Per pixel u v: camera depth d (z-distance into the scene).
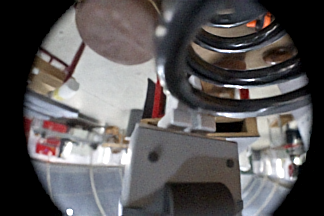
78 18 0.362
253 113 0.078
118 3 0.319
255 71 0.081
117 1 0.315
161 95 0.948
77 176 6.174
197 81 0.114
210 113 0.085
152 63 1.562
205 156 0.083
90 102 2.976
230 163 0.086
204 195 0.064
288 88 1.227
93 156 7.860
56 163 5.798
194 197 0.061
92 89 2.331
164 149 0.075
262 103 0.073
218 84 0.094
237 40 0.096
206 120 0.093
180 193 0.061
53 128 5.191
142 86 2.102
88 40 0.446
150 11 0.353
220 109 0.080
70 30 1.116
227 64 0.399
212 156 0.085
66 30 1.109
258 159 9.011
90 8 0.327
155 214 0.055
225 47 0.101
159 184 0.067
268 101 0.071
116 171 8.768
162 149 0.074
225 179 0.082
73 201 5.099
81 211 5.004
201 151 0.083
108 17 0.362
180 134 0.082
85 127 4.858
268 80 0.076
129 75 1.837
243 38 0.094
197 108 0.078
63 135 3.428
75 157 6.791
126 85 2.112
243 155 3.725
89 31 0.411
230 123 0.766
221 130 0.949
